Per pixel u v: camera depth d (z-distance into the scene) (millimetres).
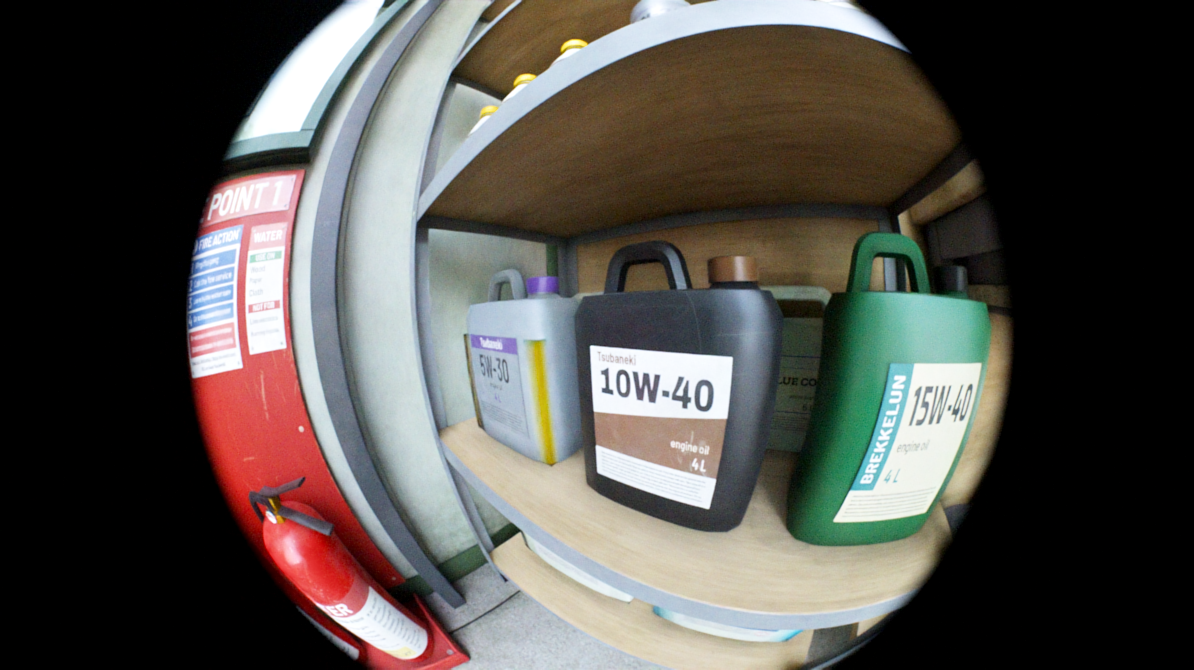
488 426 359
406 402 369
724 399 153
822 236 308
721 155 227
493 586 374
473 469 273
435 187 246
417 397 389
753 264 168
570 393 316
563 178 298
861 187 192
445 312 442
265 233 107
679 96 140
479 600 315
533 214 430
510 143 201
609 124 186
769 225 365
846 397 111
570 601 299
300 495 129
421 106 305
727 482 157
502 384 314
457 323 466
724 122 165
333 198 183
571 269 640
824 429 130
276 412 135
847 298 119
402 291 365
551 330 287
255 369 107
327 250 194
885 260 231
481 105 426
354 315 289
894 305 81
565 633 259
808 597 58
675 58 98
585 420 240
